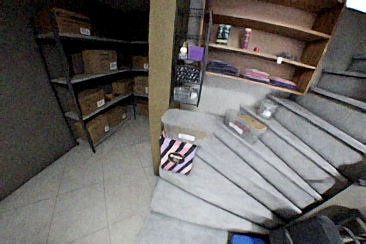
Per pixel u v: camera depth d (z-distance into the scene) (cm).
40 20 90.5
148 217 99.6
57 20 89.0
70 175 132.8
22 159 104.5
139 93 259.3
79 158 160.2
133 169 162.9
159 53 81.9
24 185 104.8
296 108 80.8
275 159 82.2
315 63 72.8
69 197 109.1
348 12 62.3
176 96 98.8
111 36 206.0
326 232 34.2
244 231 88.4
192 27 102.6
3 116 84.5
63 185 118.9
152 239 83.4
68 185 120.7
